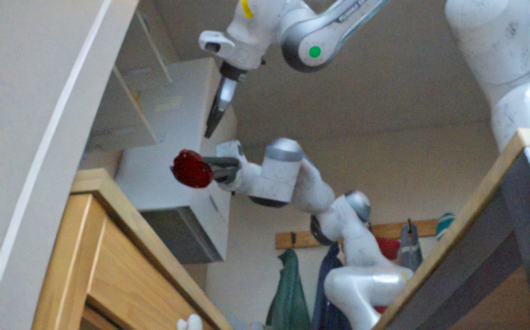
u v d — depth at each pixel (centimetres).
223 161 105.7
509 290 42.0
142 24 146.0
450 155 252.2
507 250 28.1
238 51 88.9
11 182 41.4
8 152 41.4
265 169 121.9
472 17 54.1
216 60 236.2
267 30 87.9
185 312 78.0
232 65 92.1
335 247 225.5
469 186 237.8
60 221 52.5
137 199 150.3
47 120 48.0
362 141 272.0
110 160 157.8
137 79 164.9
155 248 67.1
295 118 268.0
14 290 39.1
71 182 50.5
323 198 141.8
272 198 120.2
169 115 171.4
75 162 51.7
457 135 259.2
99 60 59.1
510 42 54.4
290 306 215.1
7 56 42.0
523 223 24.9
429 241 224.8
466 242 32.5
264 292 228.6
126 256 60.6
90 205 53.5
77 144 52.5
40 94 47.1
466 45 57.5
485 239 29.7
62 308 45.5
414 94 248.6
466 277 31.9
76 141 52.3
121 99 133.6
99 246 54.5
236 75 93.0
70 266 48.3
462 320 48.7
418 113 260.0
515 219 25.8
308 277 228.3
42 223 44.6
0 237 39.0
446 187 240.8
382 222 237.4
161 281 70.3
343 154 269.4
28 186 43.5
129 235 62.1
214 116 93.0
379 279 122.1
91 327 55.3
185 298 79.4
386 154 262.6
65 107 50.7
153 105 177.0
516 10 53.0
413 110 258.3
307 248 238.2
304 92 251.6
